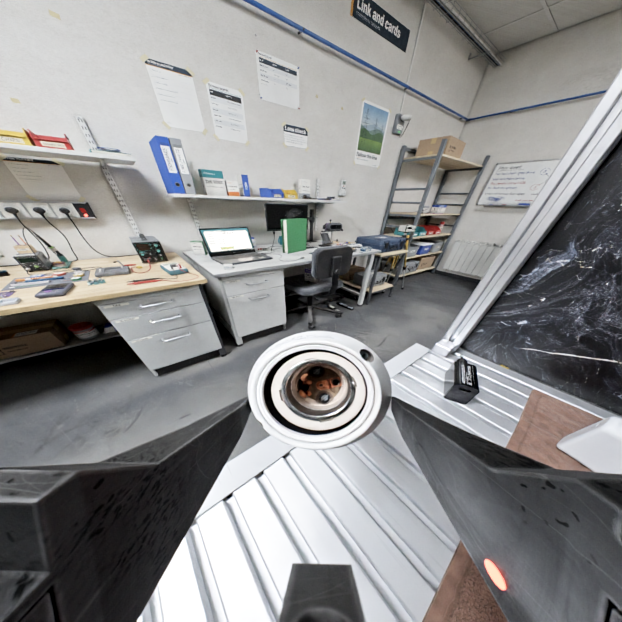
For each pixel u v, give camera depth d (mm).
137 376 1303
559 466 227
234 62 1206
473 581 155
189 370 1362
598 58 1778
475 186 2674
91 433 983
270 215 1551
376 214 2561
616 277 245
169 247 1538
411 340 1742
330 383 114
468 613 143
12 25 822
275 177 1677
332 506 193
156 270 1164
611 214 230
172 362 1262
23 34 843
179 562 161
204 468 73
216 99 1248
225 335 1723
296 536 182
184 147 1287
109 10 915
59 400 1135
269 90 1359
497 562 52
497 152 2432
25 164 1010
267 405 91
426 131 2274
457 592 150
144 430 1004
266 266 1302
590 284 261
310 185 1879
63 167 1078
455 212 2967
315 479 212
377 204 2476
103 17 916
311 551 169
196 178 1403
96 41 938
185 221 1503
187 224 1521
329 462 235
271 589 157
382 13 1465
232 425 90
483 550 56
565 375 316
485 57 2062
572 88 1922
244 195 1499
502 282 302
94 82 992
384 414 100
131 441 957
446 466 69
